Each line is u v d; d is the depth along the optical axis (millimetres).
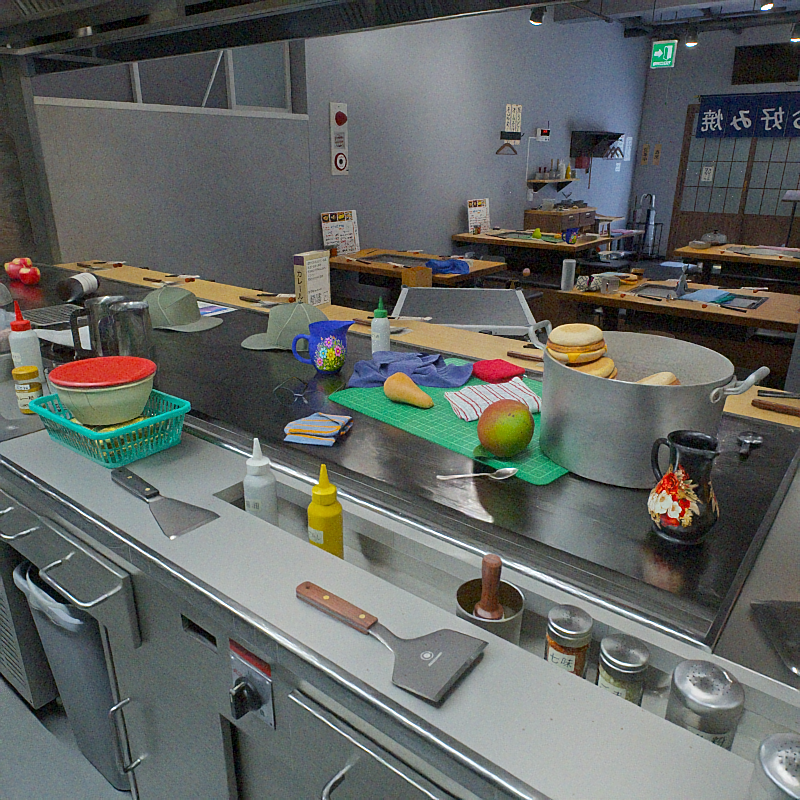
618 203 8887
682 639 746
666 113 8664
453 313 2795
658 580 860
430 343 1916
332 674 697
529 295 4721
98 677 1338
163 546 920
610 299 3313
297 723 764
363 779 709
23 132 3034
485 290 3273
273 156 4121
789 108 7762
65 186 3173
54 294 2564
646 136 8894
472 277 4061
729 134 8221
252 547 919
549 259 5523
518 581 849
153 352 1640
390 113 4889
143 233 3546
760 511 1028
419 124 5184
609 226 7792
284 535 948
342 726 720
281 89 4208
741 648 736
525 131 6508
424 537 946
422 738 626
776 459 1205
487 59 5720
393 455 1212
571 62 6944
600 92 7668
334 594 822
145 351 1616
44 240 3202
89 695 1371
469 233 5918
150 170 3498
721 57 8109
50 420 1204
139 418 1239
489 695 670
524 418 1119
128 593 983
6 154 3092
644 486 1088
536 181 6696
